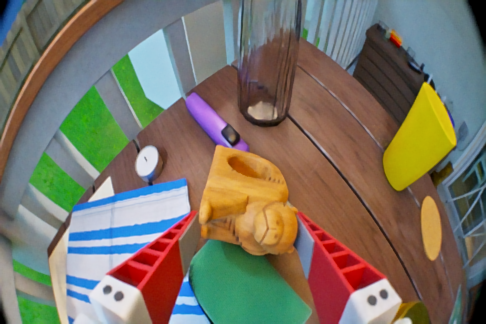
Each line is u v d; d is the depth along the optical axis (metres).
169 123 0.242
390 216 0.166
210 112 0.213
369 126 0.228
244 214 0.116
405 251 0.141
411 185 0.179
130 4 0.146
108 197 0.193
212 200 0.100
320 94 0.256
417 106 0.114
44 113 0.111
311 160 0.207
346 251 0.064
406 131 0.139
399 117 0.890
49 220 0.173
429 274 0.110
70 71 0.126
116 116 0.228
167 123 0.242
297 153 0.212
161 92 1.003
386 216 0.167
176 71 0.276
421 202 0.164
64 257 0.151
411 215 0.160
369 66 0.961
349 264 0.062
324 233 0.084
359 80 1.108
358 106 0.247
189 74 0.295
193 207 0.189
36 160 0.118
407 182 0.154
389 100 0.923
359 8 0.667
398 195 0.176
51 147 0.142
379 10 0.879
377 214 0.170
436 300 0.081
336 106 0.245
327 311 0.055
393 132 0.223
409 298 0.110
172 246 0.076
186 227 0.098
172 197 0.191
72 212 0.183
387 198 0.177
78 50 0.122
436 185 0.768
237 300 0.125
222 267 0.137
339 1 0.518
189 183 0.202
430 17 0.392
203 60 0.695
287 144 0.218
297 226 0.105
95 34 0.132
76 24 0.092
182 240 0.087
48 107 0.115
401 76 0.735
